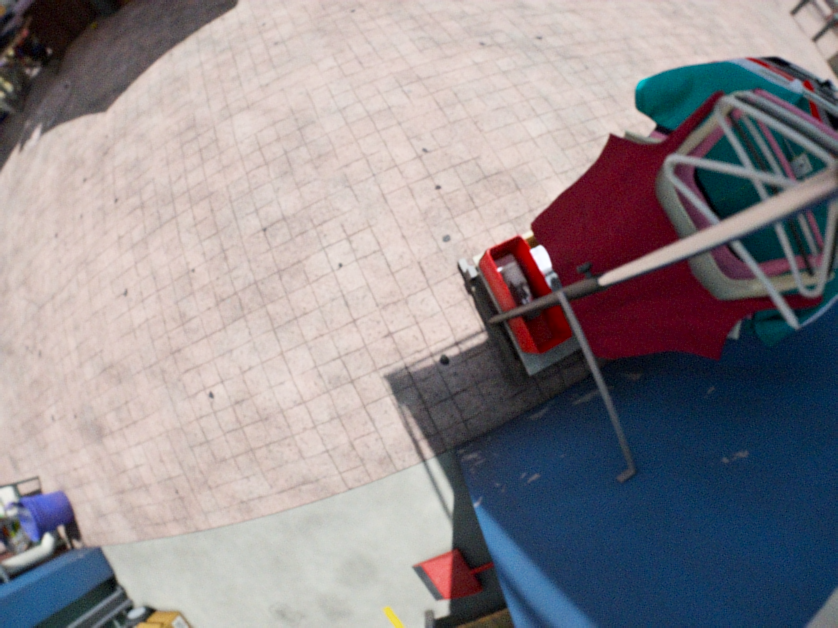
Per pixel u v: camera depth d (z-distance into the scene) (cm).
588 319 74.6
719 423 44.7
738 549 20.1
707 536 25.5
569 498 53.9
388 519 114.2
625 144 40.2
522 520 54.6
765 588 12.8
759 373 47.3
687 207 39.5
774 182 17.2
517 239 103.4
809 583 8.8
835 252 16.6
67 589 71.0
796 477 21.3
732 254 36.5
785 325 33.4
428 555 111.1
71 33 172.1
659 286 45.3
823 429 22.7
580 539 40.9
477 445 109.0
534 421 104.9
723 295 36.0
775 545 16.3
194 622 103.4
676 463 43.9
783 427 30.5
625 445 50.2
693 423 50.8
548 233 76.8
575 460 66.8
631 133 40.2
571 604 28.7
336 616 106.1
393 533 113.1
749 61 26.9
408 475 117.0
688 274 37.4
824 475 17.3
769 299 26.0
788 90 21.5
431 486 116.0
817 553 10.7
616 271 38.7
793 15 172.9
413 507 114.8
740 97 20.9
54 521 95.3
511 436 102.2
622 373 101.3
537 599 32.6
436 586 107.8
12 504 86.9
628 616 22.0
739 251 24.1
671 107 45.2
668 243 39.9
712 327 36.1
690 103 39.6
